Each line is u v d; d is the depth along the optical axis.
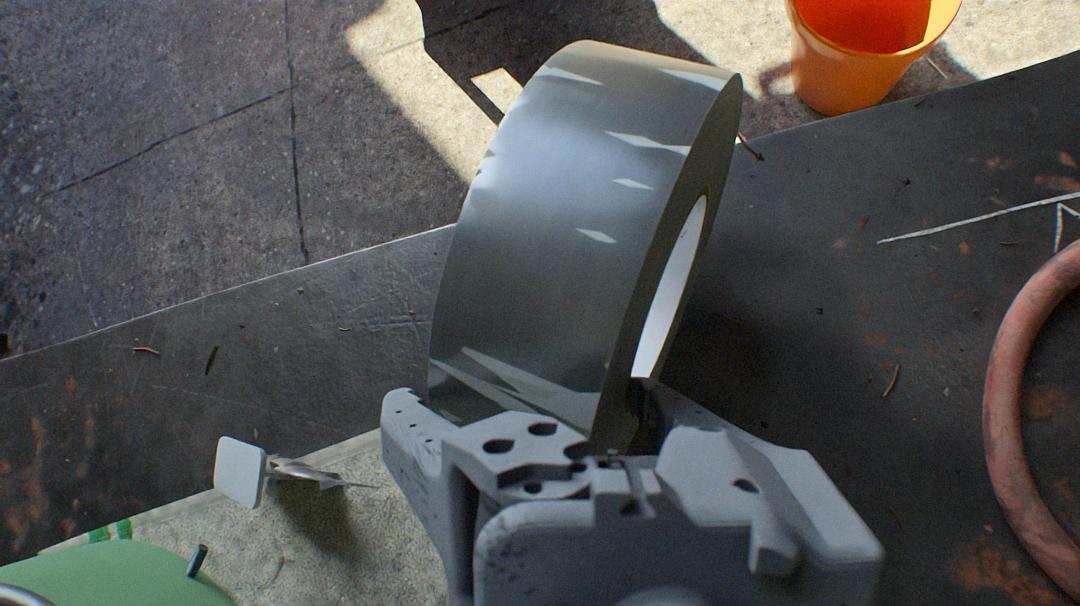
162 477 0.336
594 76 0.157
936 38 0.821
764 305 0.265
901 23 1.001
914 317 0.247
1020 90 0.251
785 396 0.256
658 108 0.147
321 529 0.298
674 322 0.247
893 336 0.249
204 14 1.635
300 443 0.314
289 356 0.326
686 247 0.230
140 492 0.338
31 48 1.830
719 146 0.188
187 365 0.345
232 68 1.554
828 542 0.090
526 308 0.141
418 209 1.315
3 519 0.363
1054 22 1.036
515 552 0.086
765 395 0.258
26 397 0.380
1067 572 0.208
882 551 0.088
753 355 0.263
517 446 0.103
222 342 0.340
